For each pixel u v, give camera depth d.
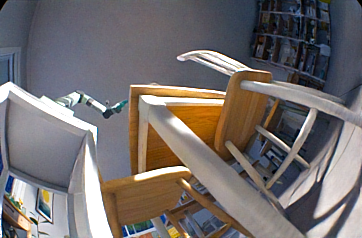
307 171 0.451
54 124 0.298
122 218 0.425
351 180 0.069
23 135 0.217
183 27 1.987
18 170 0.211
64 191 0.384
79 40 1.221
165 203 0.541
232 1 2.070
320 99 0.173
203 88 3.009
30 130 0.236
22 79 0.745
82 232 1.520
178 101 0.574
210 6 1.950
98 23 1.246
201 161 0.243
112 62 1.704
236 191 0.183
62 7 0.722
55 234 0.793
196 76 2.727
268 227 0.122
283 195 0.619
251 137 1.575
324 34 1.294
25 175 0.237
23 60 0.650
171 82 2.480
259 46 2.839
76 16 0.972
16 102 0.154
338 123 0.275
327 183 0.170
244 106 0.488
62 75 1.310
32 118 0.232
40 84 1.106
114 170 2.722
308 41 1.647
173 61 2.270
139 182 0.366
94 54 1.476
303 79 2.261
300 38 1.831
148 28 1.706
